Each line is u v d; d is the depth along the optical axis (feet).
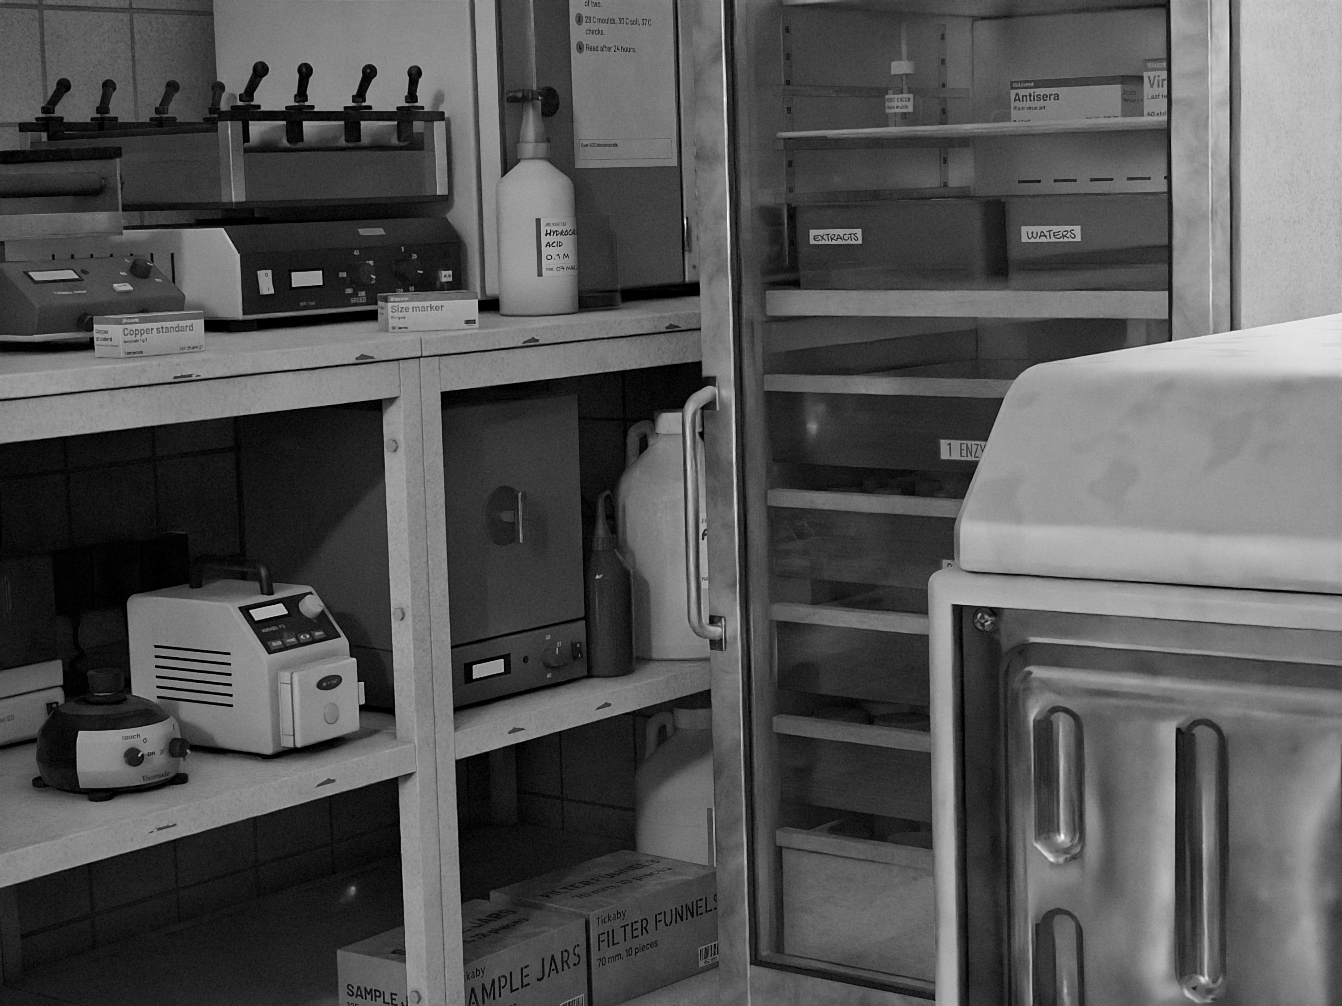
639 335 10.085
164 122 10.860
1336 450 3.829
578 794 13.417
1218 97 8.257
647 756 11.569
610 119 11.000
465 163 10.601
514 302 10.252
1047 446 4.075
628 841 13.076
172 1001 10.691
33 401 7.821
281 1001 10.648
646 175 11.213
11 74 10.984
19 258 10.380
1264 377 3.996
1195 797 3.940
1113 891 4.006
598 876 10.855
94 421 8.007
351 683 9.131
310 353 8.688
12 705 9.259
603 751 13.280
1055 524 3.968
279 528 9.953
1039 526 3.981
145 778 8.500
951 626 4.081
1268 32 8.499
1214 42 8.216
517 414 9.835
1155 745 3.939
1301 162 8.744
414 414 9.114
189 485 11.874
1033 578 4.005
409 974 9.356
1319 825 3.812
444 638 9.293
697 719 11.314
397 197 10.356
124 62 11.457
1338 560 3.724
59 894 11.405
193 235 9.746
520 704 9.826
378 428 9.545
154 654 9.186
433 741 9.275
